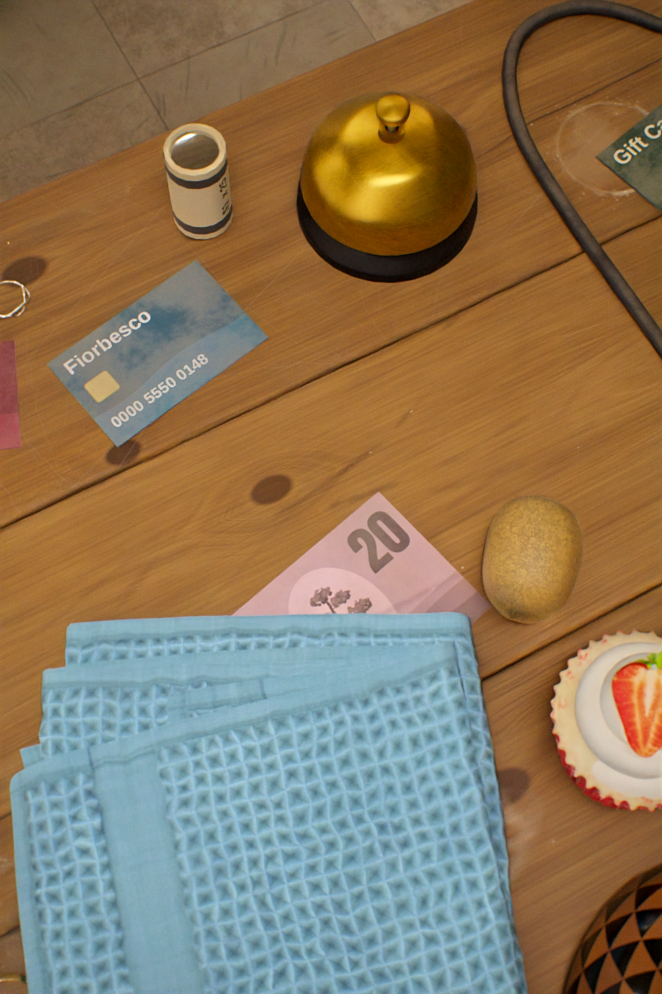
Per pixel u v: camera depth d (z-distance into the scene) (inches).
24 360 25.36
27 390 25.12
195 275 26.01
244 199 26.70
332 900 20.67
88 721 22.11
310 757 21.51
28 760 22.32
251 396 25.05
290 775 21.40
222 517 24.13
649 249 26.22
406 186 24.54
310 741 21.61
